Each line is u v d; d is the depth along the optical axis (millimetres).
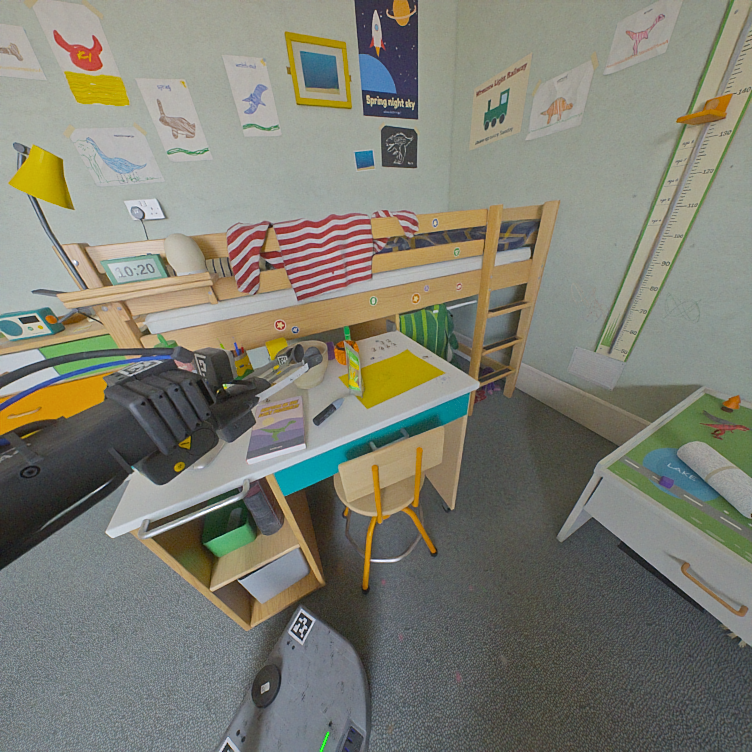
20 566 1078
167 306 758
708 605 602
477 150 1650
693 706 631
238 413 367
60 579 1023
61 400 1138
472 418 1645
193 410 240
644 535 695
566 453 1346
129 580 1003
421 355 896
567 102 1157
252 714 593
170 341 607
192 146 1274
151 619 890
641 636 749
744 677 660
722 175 836
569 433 1462
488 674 717
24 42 949
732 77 759
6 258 1165
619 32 949
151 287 614
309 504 1226
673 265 997
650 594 829
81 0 964
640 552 716
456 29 1537
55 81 1019
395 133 1643
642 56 916
